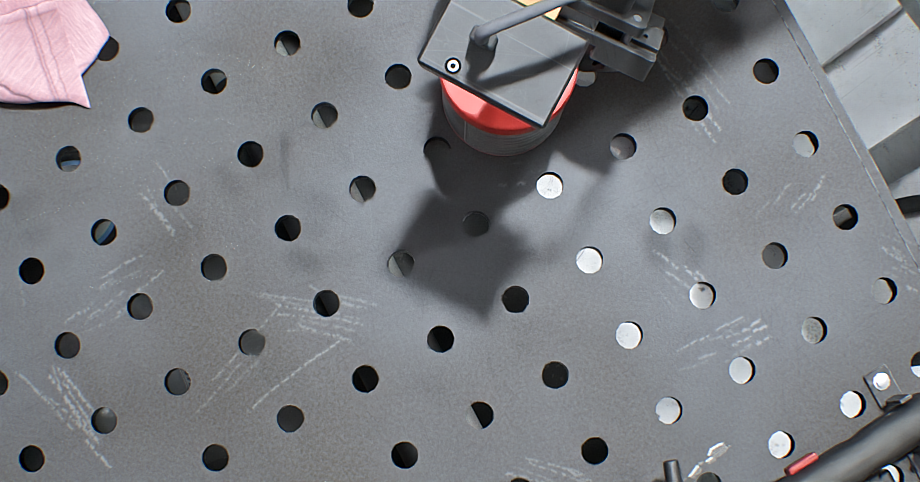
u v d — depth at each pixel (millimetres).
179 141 939
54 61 931
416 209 934
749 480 916
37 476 916
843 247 932
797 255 931
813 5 1612
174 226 933
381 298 928
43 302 928
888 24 1713
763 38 946
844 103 1703
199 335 926
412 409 921
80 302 928
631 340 1825
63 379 923
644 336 926
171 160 938
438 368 924
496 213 934
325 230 933
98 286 929
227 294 929
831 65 1708
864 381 922
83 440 919
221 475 917
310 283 929
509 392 922
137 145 939
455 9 708
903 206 1823
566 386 922
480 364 924
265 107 941
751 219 933
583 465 917
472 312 927
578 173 937
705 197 935
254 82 943
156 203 935
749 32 946
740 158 938
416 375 923
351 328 926
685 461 917
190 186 936
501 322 927
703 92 942
